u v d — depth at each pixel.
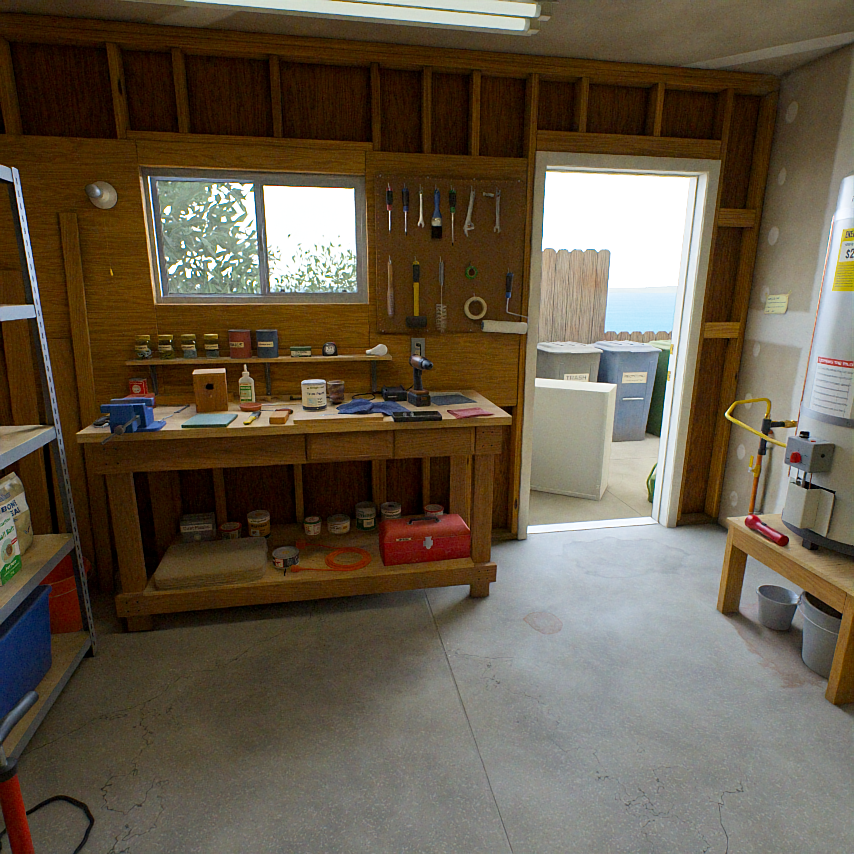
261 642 2.313
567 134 2.756
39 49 2.365
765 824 1.538
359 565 2.528
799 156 2.795
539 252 2.866
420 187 2.666
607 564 2.973
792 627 2.429
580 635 2.367
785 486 2.967
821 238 2.691
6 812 1.068
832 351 1.996
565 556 3.059
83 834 1.503
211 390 2.418
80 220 2.469
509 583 2.779
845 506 2.005
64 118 2.440
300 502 2.986
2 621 1.624
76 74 2.409
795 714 1.934
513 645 2.300
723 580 2.510
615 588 2.737
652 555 3.074
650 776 1.687
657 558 3.040
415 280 2.733
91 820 1.532
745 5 2.168
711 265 3.067
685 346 3.172
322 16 1.527
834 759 1.751
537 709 1.953
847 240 1.924
